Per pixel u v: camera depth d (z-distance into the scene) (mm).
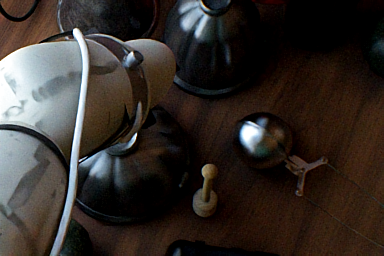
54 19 880
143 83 586
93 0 803
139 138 754
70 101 524
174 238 789
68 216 462
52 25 878
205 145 813
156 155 755
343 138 794
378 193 774
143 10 838
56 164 472
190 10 754
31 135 474
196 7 750
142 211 782
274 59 829
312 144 797
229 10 743
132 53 577
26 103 522
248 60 792
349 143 792
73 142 494
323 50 824
